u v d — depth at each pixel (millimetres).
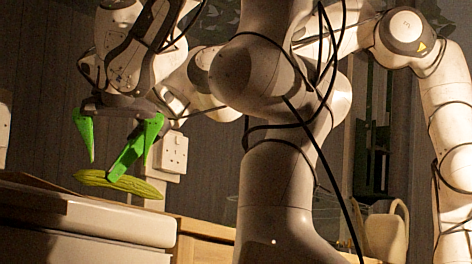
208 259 2362
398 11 2726
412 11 2730
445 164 2696
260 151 1963
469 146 2686
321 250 1903
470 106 2756
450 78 2761
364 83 3810
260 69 1927
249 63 1919
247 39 1955
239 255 1916
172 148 3013
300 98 1984
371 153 3706
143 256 2112
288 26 1990
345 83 2065
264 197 1937
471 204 2780
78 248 1986
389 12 2732
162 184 3050
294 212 1941
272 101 1953
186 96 2728
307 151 1974
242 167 1978
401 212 4003
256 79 1923
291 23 1996
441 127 2744
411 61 2787
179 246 2288
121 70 2359
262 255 1906
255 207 1939
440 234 2703
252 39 1956
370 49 2830
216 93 1945
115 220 2055
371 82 3737
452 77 2762
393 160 4032
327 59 2767
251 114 1973
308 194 1970
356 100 3766
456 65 2774
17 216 1883
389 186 4021
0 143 2565
